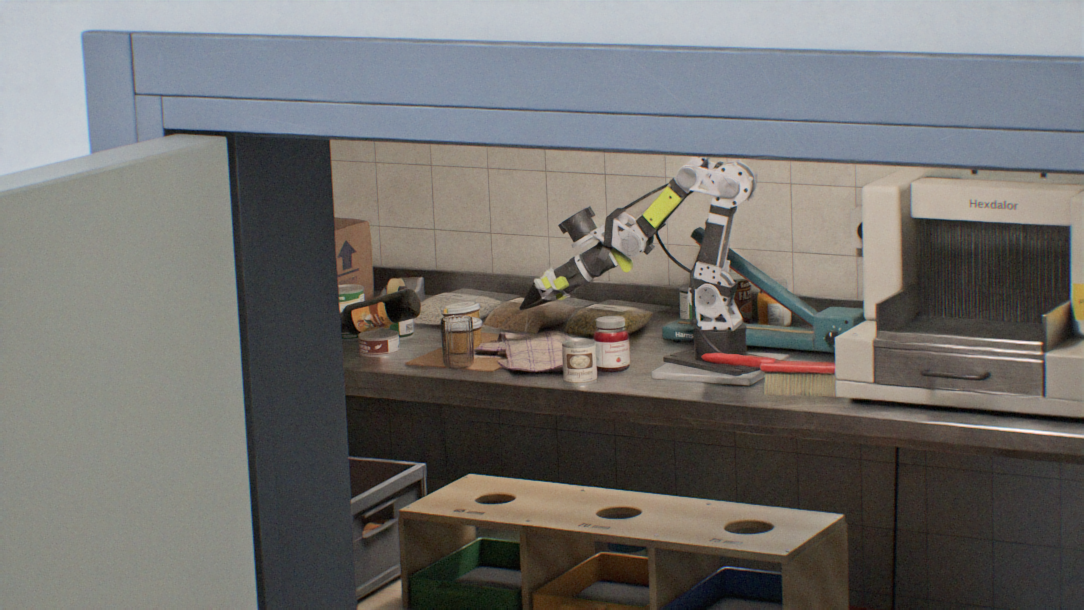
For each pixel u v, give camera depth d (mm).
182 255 1619
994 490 6133
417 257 6703
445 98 1571
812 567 4291
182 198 1615
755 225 6271
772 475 6379
